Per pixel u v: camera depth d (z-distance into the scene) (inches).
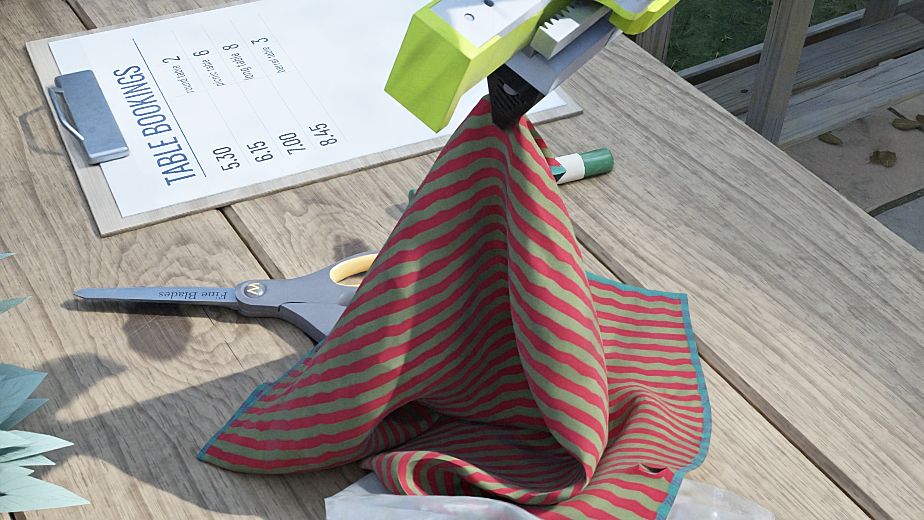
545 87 15.25
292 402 20.80
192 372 23.58
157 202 27.30
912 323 25.36
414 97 13.59
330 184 28.34
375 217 27.45
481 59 13.06
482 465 20.52
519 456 21.40
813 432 22.94
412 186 28.39
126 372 23.52
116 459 21.87
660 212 27.95
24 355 23.77
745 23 102.72
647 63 32.97
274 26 33.43
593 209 27.95
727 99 73.25
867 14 83.05
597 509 18.97
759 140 30.33
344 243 26.72
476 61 12.95
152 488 21.40
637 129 30.52
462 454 20.90
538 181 18.13
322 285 24.78
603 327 24.73
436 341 19.58
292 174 28.33
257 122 29.85
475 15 13.17
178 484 21.49
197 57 32.06
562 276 18.49
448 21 12.97
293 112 30.24
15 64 31.85
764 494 21.76
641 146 29.95
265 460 21.06
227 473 21.71
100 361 23.72
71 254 26.12
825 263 26.75
